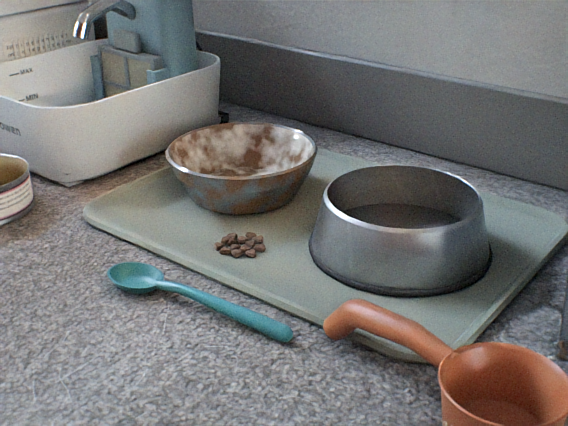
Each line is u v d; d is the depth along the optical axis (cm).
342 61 79.2
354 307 45.1
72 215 65.2
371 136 80.2
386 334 43.2
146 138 74.1
